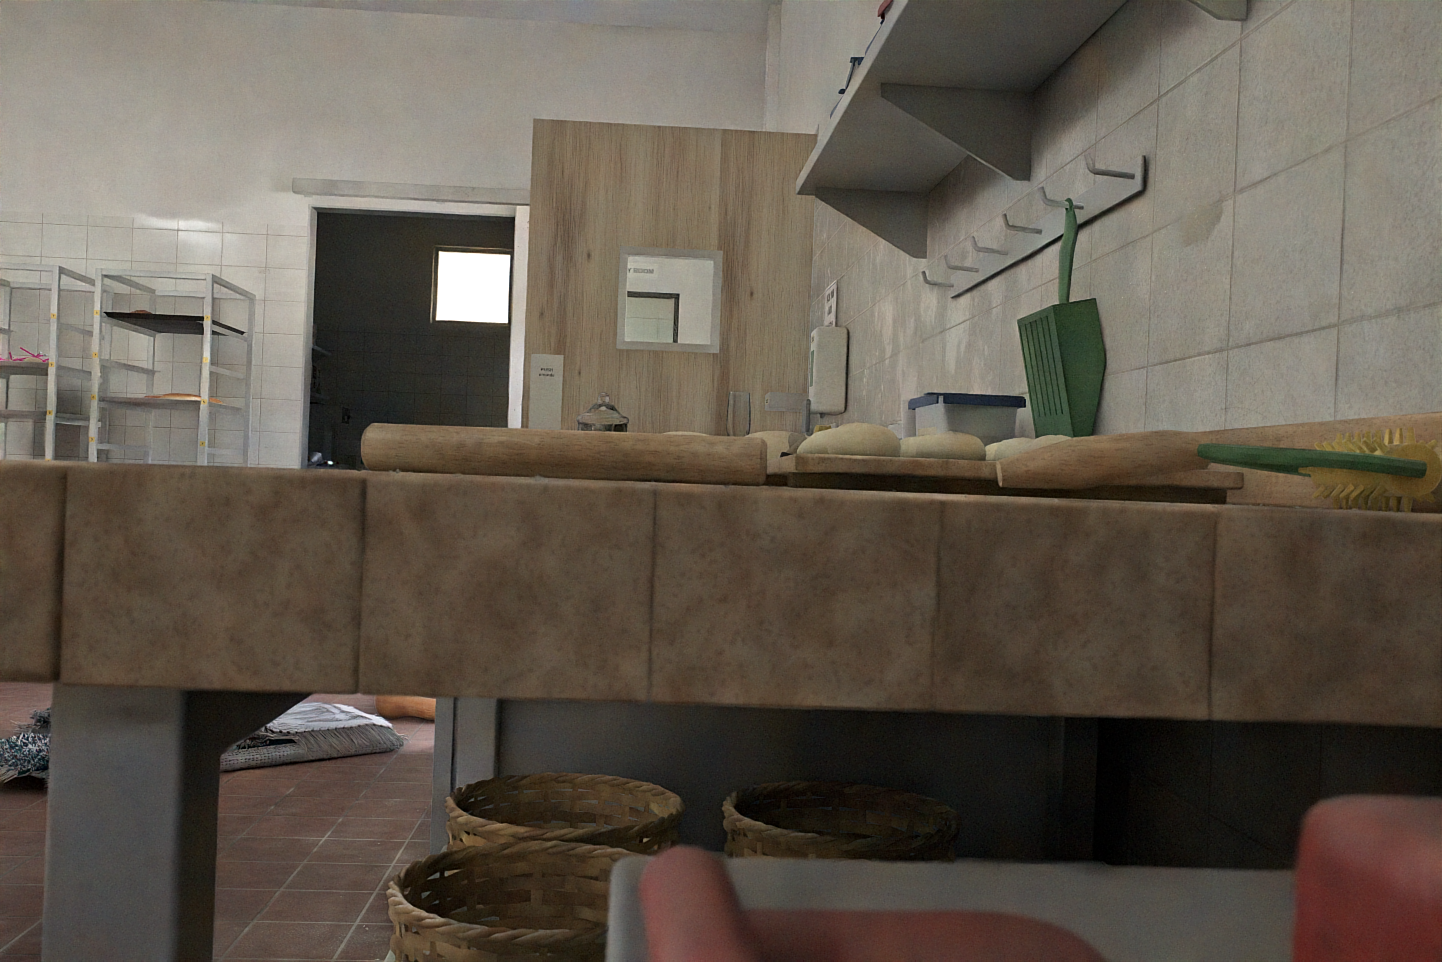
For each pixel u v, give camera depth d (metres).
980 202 2.231
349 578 0.358
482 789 1.294
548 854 1.089
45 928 0.394
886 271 3.060
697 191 4.372
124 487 0.355
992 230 2.148
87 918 0.394
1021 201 1.989
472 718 1.373
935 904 0.246
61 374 5.445
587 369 4.354
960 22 1.653
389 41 6.056
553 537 0.362
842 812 1.351
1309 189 1.130
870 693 0.367
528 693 0.361
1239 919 0.244
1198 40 1.371
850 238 3.607
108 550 0.355
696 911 0.191
